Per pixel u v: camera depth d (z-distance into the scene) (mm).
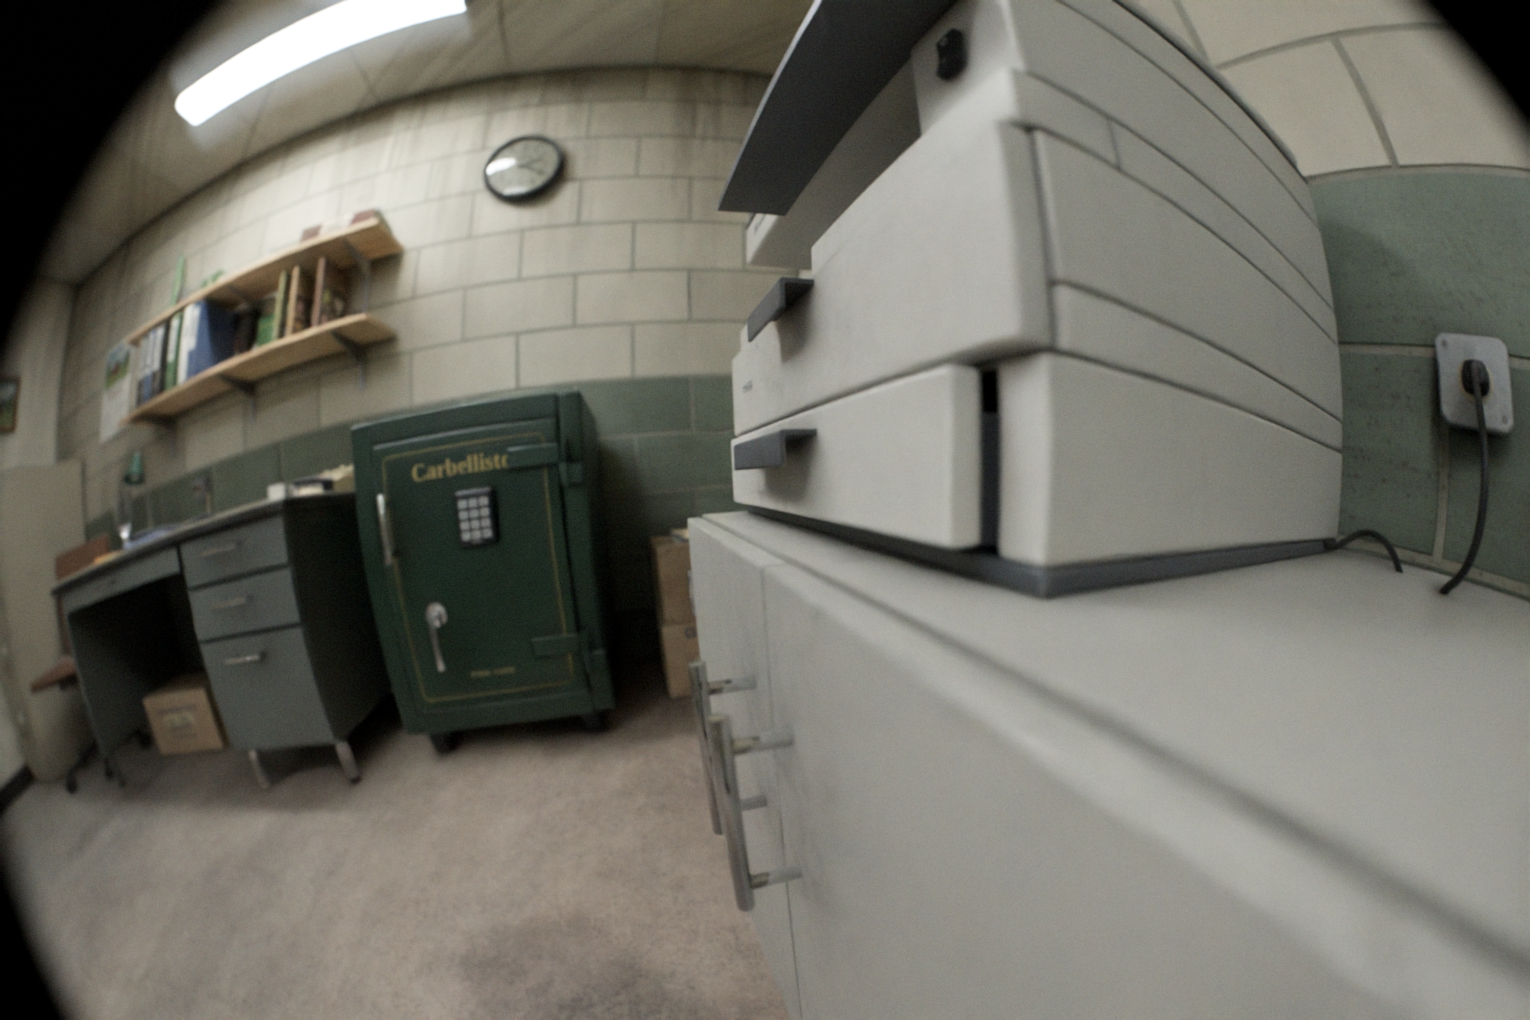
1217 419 209
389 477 903
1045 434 172
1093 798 80
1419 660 98
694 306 1592
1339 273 268
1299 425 254
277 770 920
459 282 1263
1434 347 197
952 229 175
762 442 353
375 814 853
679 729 1332
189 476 930
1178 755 82
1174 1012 58
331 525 952
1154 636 142
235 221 686
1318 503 291
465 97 982
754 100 1396
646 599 1801
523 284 1356
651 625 1828
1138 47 138
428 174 1061
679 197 1448
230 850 574
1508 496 156
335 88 575
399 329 1223
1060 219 150
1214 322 195
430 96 912
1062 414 170
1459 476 209
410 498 936
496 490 1014
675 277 1538
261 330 848
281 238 856
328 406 1181
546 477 1051
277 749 1023
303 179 798
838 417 288
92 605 470
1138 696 104
